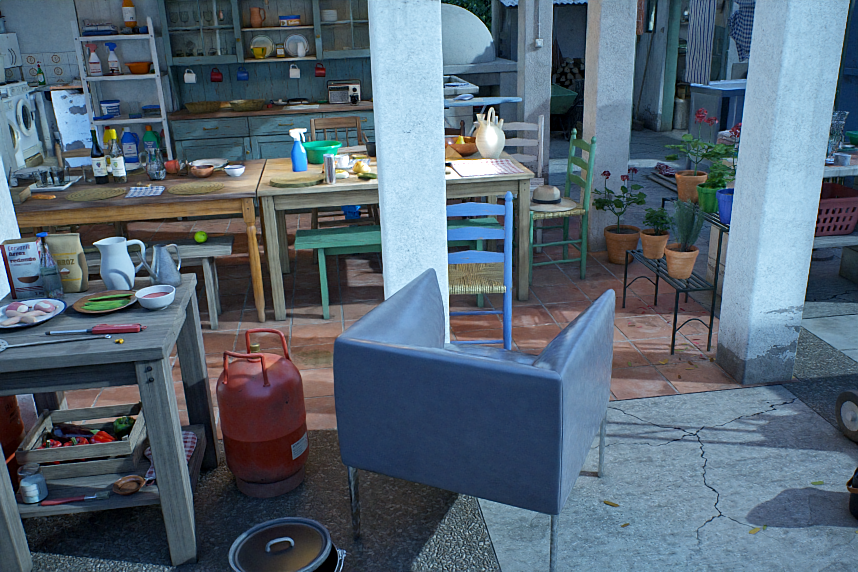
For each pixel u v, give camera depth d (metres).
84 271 2.544
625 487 2.685
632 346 3.773
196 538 2.397
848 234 4.107
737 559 2.322
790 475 2.717
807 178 3.059
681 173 3.990
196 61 6.050
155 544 2.484
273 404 2.560
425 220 2.907
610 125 4.933
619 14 4.698
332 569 2.298
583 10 10.441
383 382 2.171
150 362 2.137
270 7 6.266
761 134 3.053
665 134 9.593
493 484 2.127
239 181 4.204
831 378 3.387
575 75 10.280
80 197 3.940
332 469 2.854
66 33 9.676
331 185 4.025
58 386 2.155
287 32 6.350
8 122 8.116
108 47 6.102
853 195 4.132
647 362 3.601
